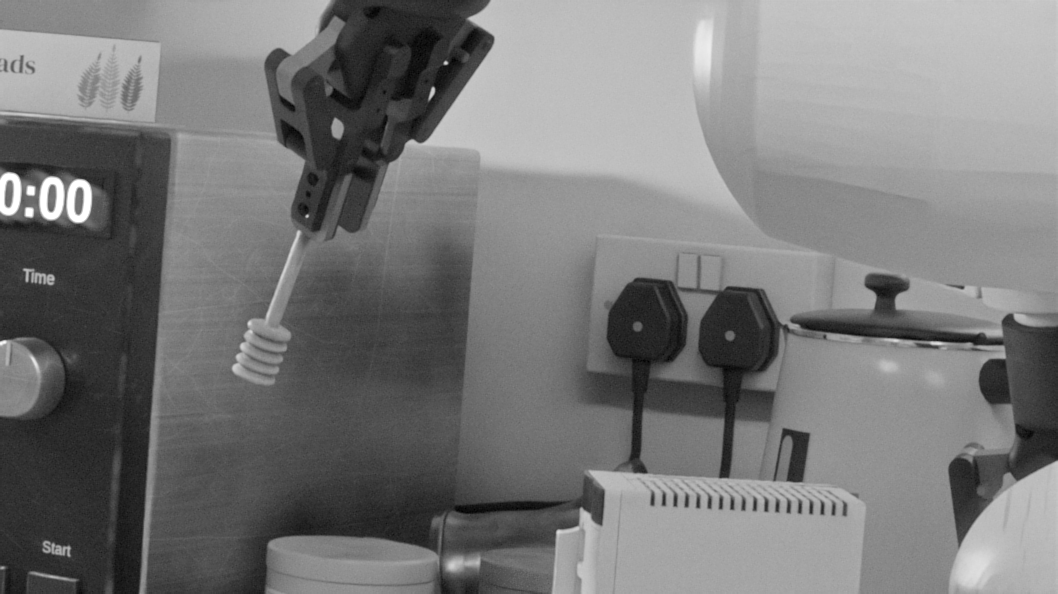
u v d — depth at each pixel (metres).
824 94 0.704
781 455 1.523
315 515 1.676
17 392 1.492
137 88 1.830
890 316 1.521
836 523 1.286
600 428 1.888
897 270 0.735
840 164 0.708
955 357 1.501
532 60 1.926
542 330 1.909
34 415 1.499
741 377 1.799
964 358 1.503
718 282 1.818
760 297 1.804
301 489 1.660
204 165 1.552
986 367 1.506
